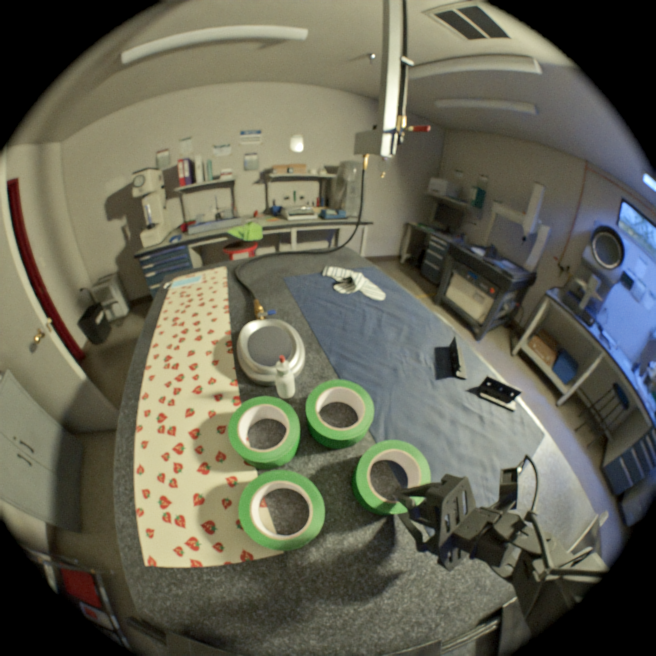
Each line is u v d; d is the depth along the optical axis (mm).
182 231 1771
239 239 2407
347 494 272
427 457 313
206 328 535
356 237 3022
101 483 726
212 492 252
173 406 355
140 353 448
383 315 616
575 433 1043
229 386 407
